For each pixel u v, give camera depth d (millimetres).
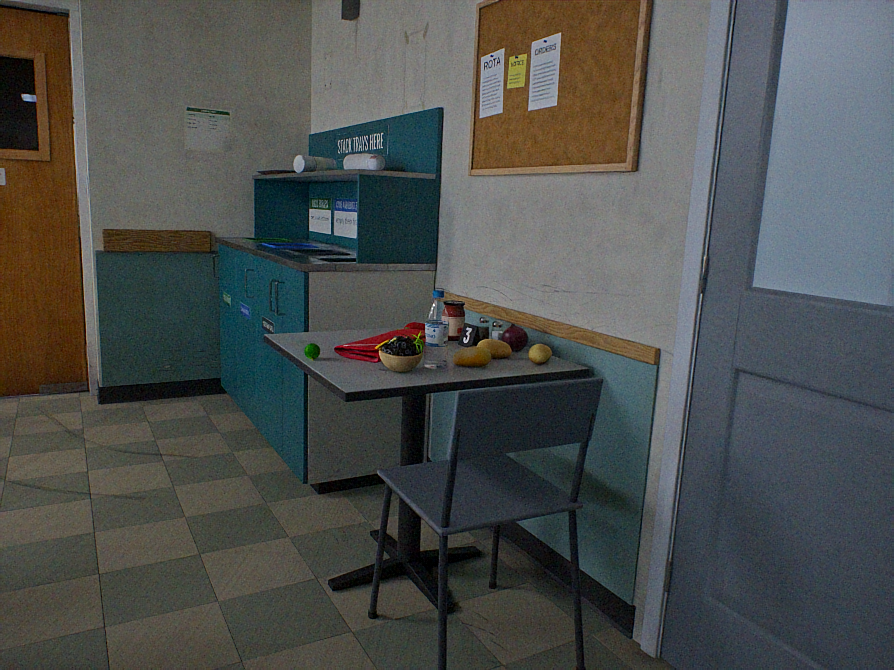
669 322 1768
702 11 1624
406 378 1770
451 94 2667
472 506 1697
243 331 3524
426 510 1663
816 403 1440
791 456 1492
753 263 1558
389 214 2697
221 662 1771
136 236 3767
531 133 2207
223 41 3821
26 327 3873
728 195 1592
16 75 9664
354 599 2083
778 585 1537
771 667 1559
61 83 3734
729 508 1647
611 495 1982
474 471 1922
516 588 2182
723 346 1628
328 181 3805
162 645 1827
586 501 2080
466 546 2384
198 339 4055
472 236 2589
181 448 3252
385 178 2660
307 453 2741
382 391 1665
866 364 1337
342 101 3672
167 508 2626
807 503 1465
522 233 2309
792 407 1484
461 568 2289
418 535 2213
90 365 3985
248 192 4042
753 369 1560
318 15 3926
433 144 2765
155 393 3997
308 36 4039
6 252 3758
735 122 1565
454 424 1490
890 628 1325
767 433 1541
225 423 3639
